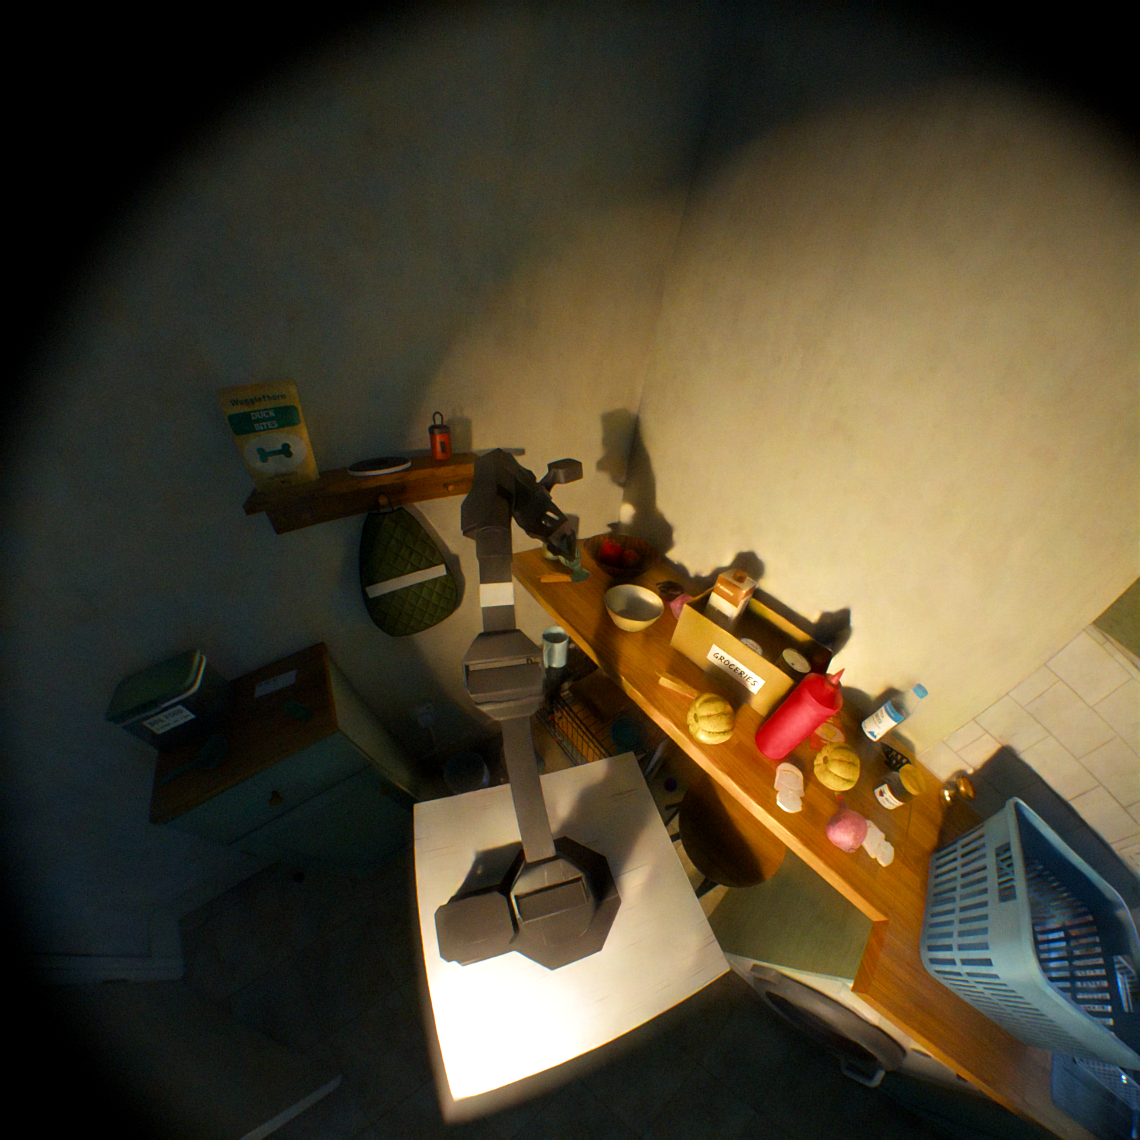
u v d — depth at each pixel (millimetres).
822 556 656
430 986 264
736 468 703
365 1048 397
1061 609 338
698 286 508
